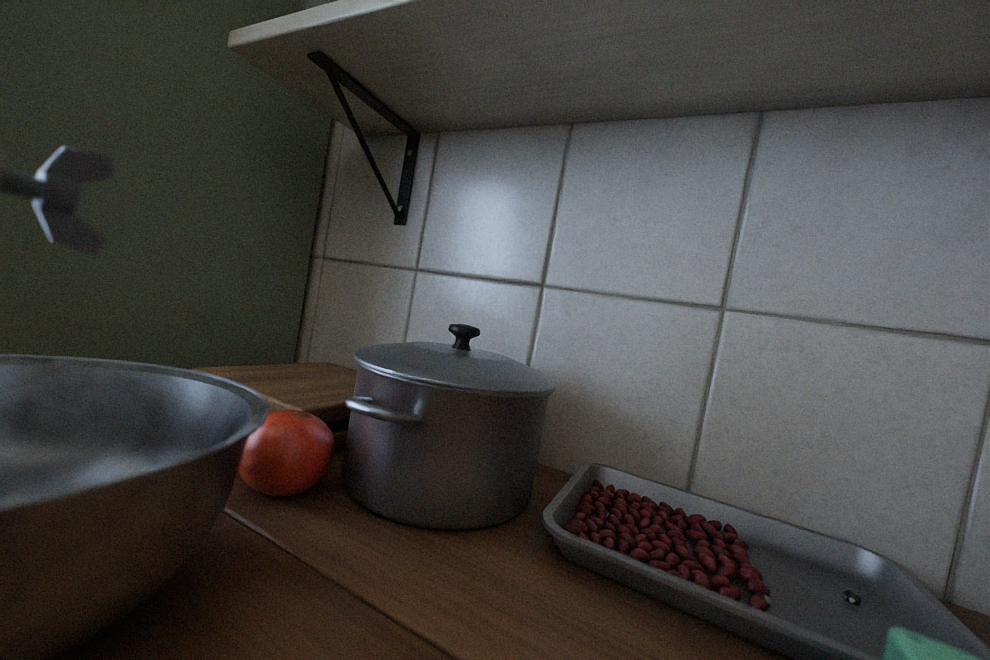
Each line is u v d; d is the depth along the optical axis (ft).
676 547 0.992
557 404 1.545
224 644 0.561
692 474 1.335
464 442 0.921
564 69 1.243
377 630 0.629
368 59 1.370
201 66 1.561
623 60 1.157
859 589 0.994
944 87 1.049
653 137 1.430
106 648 0.526
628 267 1.449
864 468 1.138
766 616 0.707
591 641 0.683
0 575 0.342
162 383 0.801
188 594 0.635
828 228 1.197
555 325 1.563
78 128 1.291
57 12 1.209
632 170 1.458
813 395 1.197
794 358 1.221
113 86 1.347
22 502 0.328
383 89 1.550
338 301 2.092
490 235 1.707
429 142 1.873
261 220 1.878
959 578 1.045
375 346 1.136
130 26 1.360
